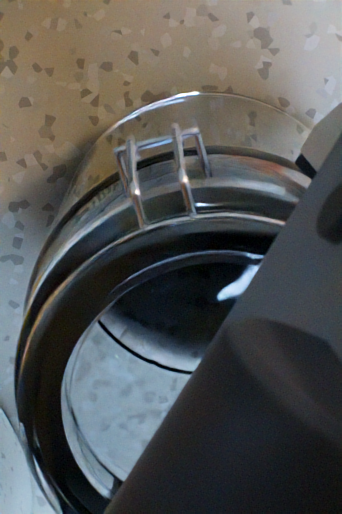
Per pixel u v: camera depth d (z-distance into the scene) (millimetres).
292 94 243
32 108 245
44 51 242
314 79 242
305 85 243
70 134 246
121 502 94
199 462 86
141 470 93
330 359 98
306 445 82
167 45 241
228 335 91
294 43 241
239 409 85
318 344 101
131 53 242
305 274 116
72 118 245
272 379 85
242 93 243
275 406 83
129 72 242
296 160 177
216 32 240
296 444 82
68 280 156
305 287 115
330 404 85
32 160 247
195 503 86
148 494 90
